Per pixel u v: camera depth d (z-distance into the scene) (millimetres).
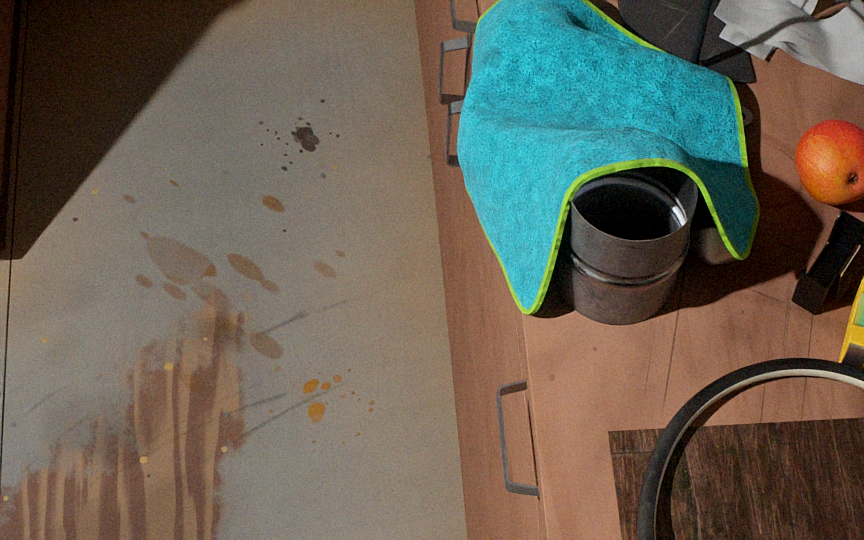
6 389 2395
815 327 1347
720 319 1354
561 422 1318
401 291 2438
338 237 2486
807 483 1281
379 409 2352
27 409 2378
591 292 1328
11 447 2352
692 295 1366
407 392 2363
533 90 1431
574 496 1289
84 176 2559
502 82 1434
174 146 2576
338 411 2354
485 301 1796
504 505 1710
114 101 2623
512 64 1433
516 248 1375
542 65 1429
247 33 2674
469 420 2064
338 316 2424
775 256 1380
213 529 2281
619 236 1395
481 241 1802
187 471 2322
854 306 1331
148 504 2302
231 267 2470
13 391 2393
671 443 1287
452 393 2359
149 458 2334
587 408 1323
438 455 2316
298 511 2287
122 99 2624
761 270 1374
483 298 1816
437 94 2264
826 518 1266
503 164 1367
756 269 1375
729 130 1417
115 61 2660
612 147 1276
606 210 1388
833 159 1342
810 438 1298
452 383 2366
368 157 2550
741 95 1459
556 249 1299
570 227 1293
